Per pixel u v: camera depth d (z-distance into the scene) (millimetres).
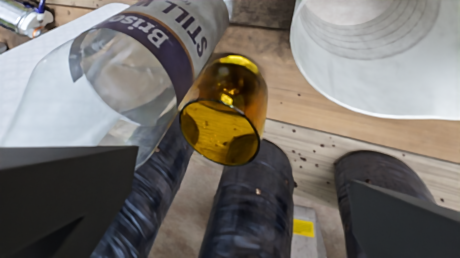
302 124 274
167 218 1646
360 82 149
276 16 240
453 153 225
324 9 218
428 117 118
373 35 189
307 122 270
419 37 154
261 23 249
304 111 267
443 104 120
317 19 216
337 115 254
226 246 202
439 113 118
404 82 140
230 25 262
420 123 227
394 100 132
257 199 232
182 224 1604
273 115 284
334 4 214
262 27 256
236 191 243
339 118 255
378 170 230
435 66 134
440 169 235
